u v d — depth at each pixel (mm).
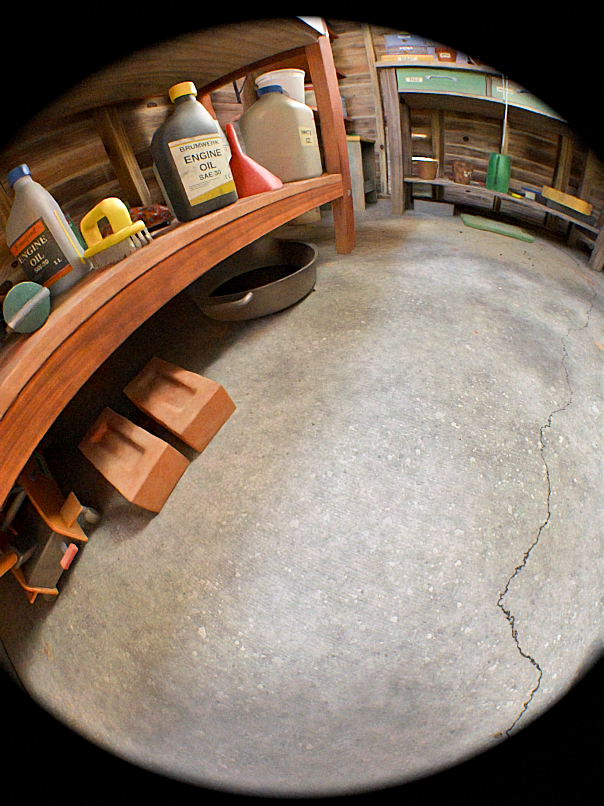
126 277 210
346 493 307
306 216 1027
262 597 245
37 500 252
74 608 234
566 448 259
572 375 326
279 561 269
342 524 284
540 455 268
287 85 486
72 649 186
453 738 83
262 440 375
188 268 279
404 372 404
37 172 254
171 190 247
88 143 321
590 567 150
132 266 211
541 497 235
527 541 211
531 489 247
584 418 273
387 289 570
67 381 190
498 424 314
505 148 636
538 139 473
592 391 294
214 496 333
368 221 992
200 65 208
